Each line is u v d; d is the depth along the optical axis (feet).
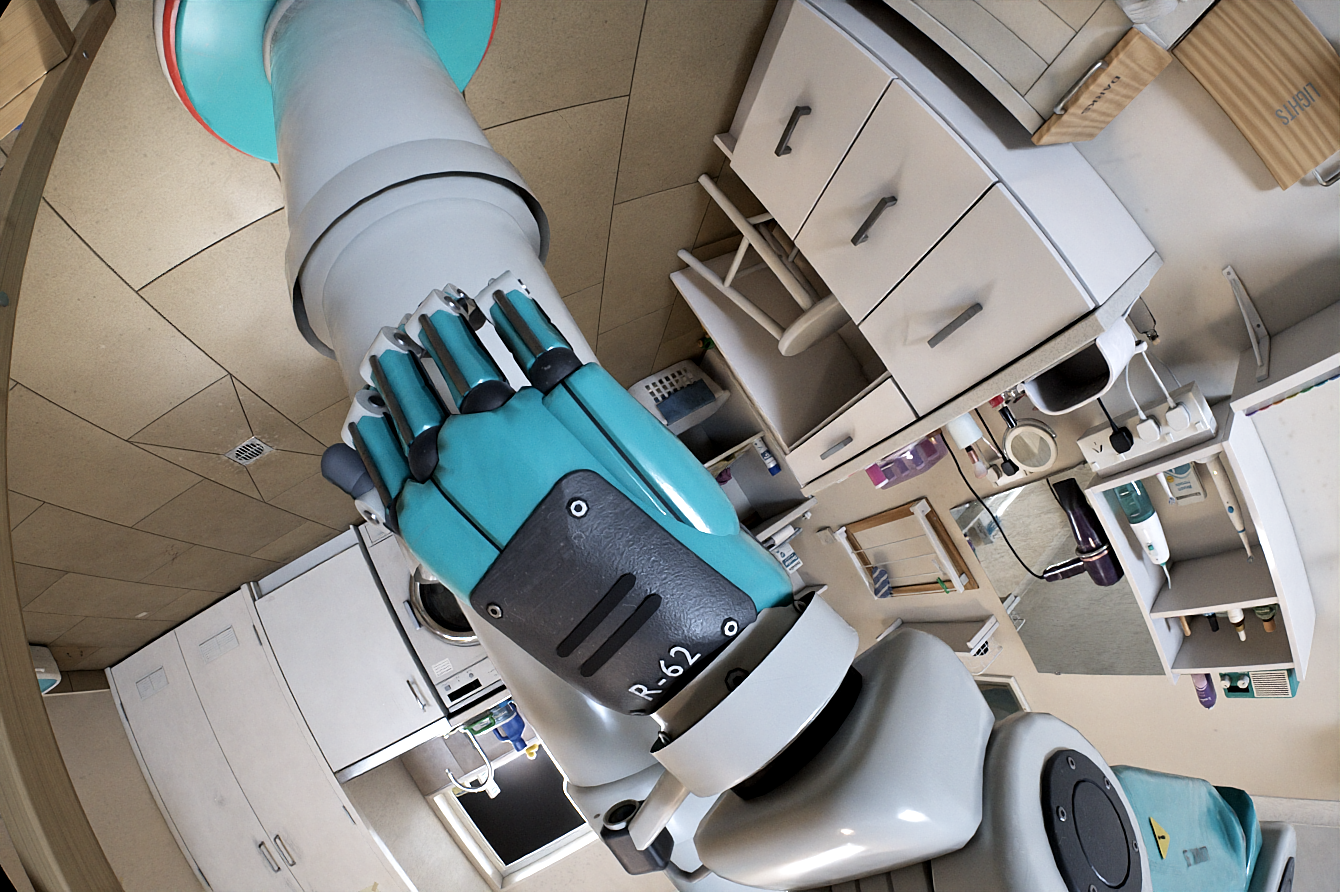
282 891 3.572
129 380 1.776
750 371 4.766
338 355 0.683
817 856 0.187
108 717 3.337
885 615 6.973
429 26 1.202
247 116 1.037
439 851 5.419
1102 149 2.168
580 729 0.555
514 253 0.743
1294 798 1.794
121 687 3.712
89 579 2.491
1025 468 3.487
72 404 1.510
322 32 0.733
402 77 0.739
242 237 1.765
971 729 0.223
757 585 0.269
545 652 0.253
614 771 0.543
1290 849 0.231
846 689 0.251
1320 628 1.696
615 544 0.243
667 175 3.471
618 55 2.234
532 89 2.160
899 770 0.186
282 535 4.590
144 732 3.646
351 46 0.726
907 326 2.665
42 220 0.835
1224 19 1.091
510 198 0.793
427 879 4.631
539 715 0.583
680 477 0.266
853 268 2.802
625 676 0.246
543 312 0.296
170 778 3.575
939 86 1.990
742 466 8.757
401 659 5.192
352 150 0.645
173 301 1.700
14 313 0.344
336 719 4.698
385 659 5.135
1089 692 3.951
